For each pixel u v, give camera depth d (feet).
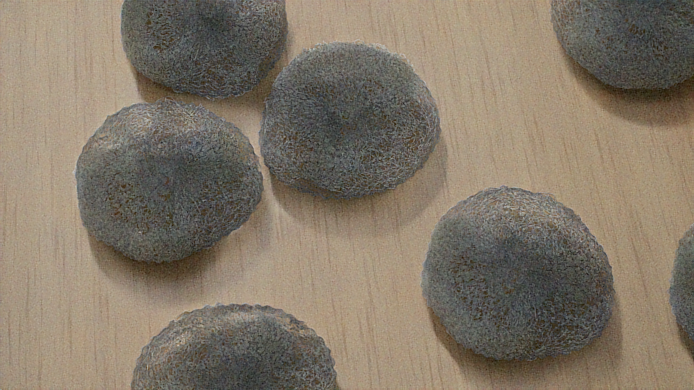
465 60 1.933
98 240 1.742
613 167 1.843
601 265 1.721
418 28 1.961
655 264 1.768
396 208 1.808
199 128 1.793
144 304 1.733
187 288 1.745
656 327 1.722
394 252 1.774
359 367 1.691
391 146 1.768
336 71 1.842
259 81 1.870
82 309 1.729
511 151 1.855
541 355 1.661
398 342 1.709
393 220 1.799
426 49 1.942
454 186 1.826
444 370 1.690
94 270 1.757
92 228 1.742
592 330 1.719
